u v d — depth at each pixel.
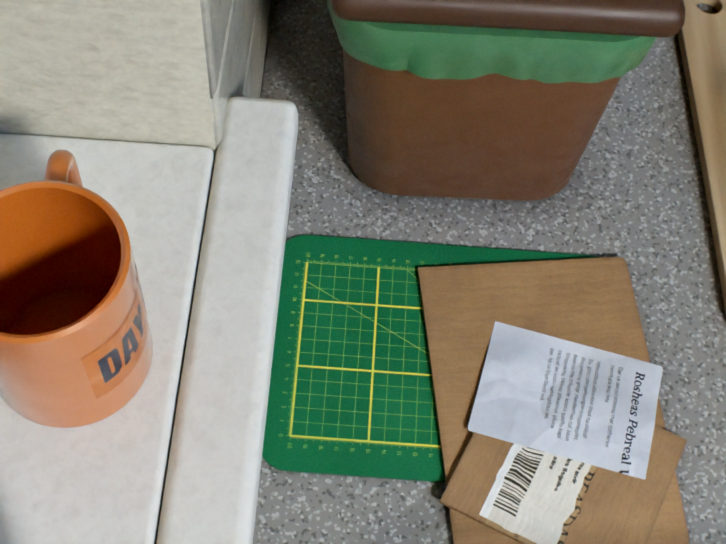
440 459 0.709
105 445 0.532
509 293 0.769
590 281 0.776
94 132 0.626
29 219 0.511
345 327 0.755
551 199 0.820
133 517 0.514
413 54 0.653
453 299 0.765
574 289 0.772
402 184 0.797
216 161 0.624
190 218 0.601
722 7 0.914
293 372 0.737
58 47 0.566
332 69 0.877
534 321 0.758
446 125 0.730
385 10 0.621
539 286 0.773
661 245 0.802
